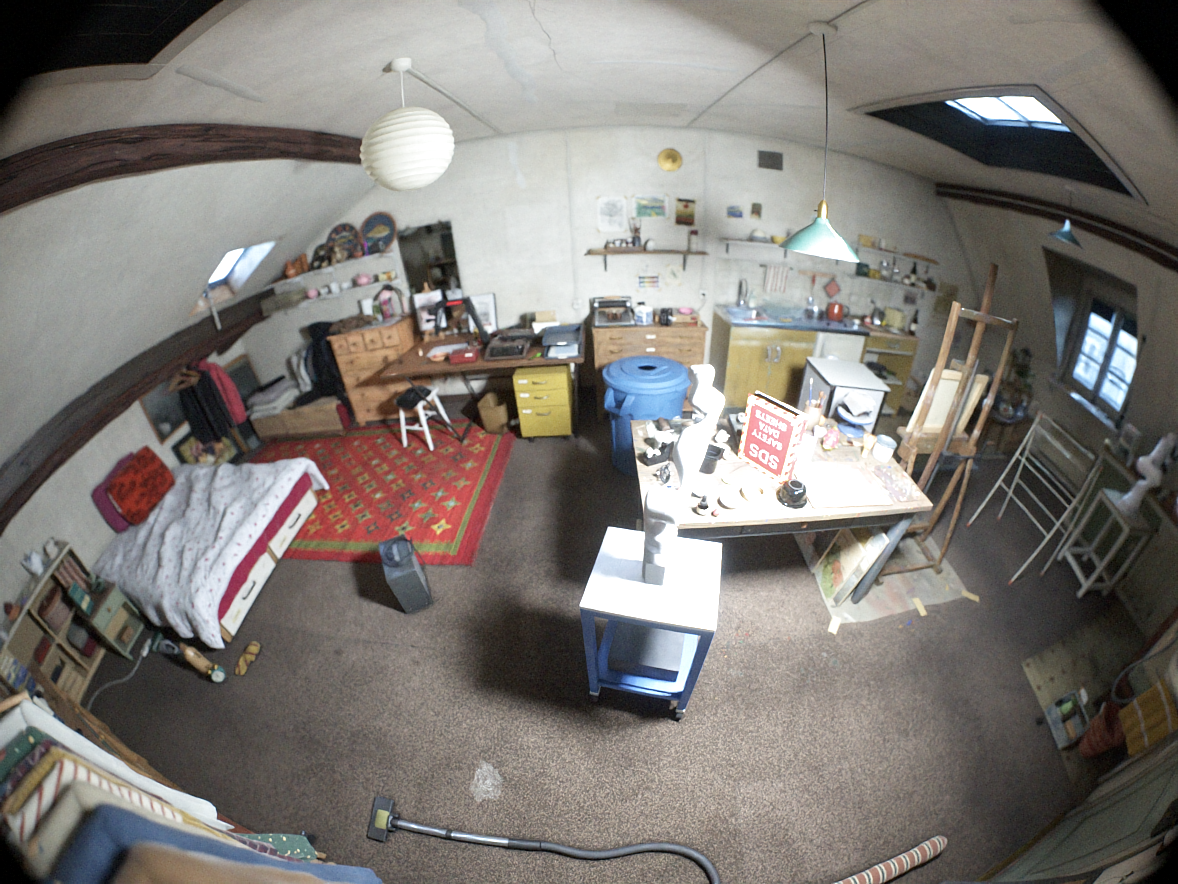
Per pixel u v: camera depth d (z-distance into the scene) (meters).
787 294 3.301
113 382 1.467
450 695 1.596
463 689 1.624
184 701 1.312
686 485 1.032
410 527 2.511
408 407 3.025
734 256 3.134
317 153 1.445
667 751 1.372
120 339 1.310
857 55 0.737
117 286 0.957
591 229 3.041
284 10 0.337
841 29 0.599
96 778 0.138
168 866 0.101
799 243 1.079
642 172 2.731
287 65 0.612
